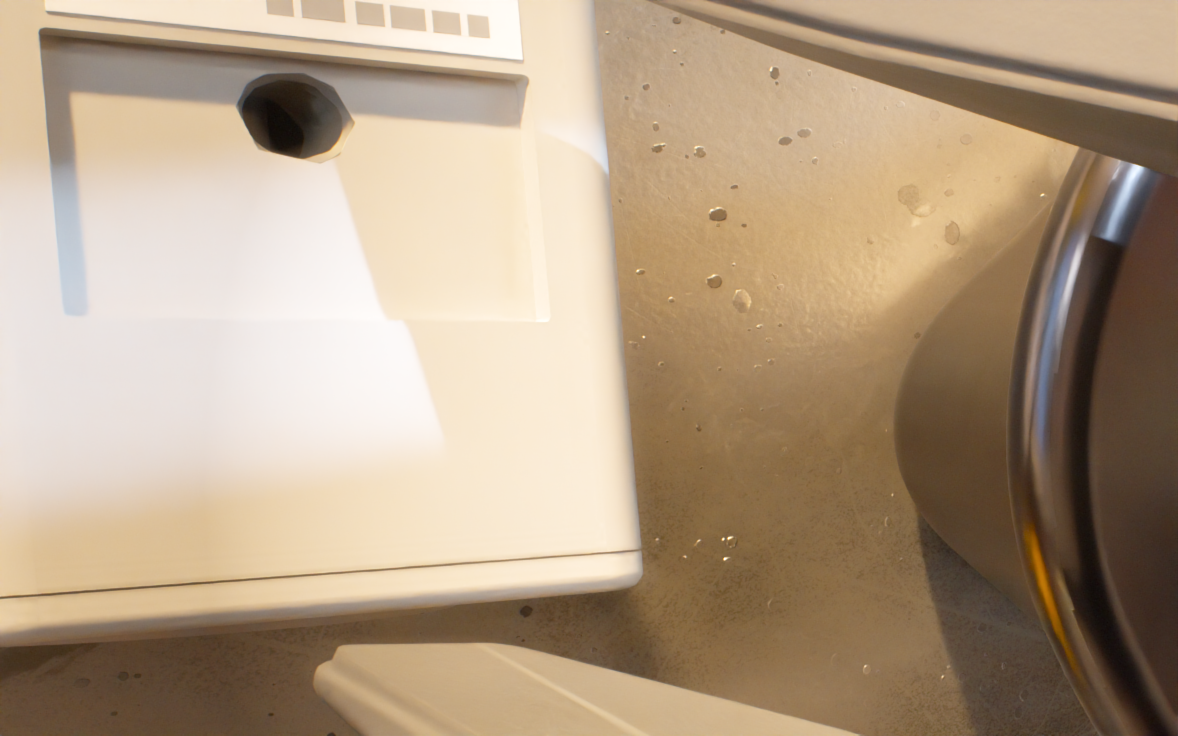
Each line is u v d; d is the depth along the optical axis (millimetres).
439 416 106
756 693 200
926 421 188
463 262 109
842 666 206
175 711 161
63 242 96
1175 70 72
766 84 182
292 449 101
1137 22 74
